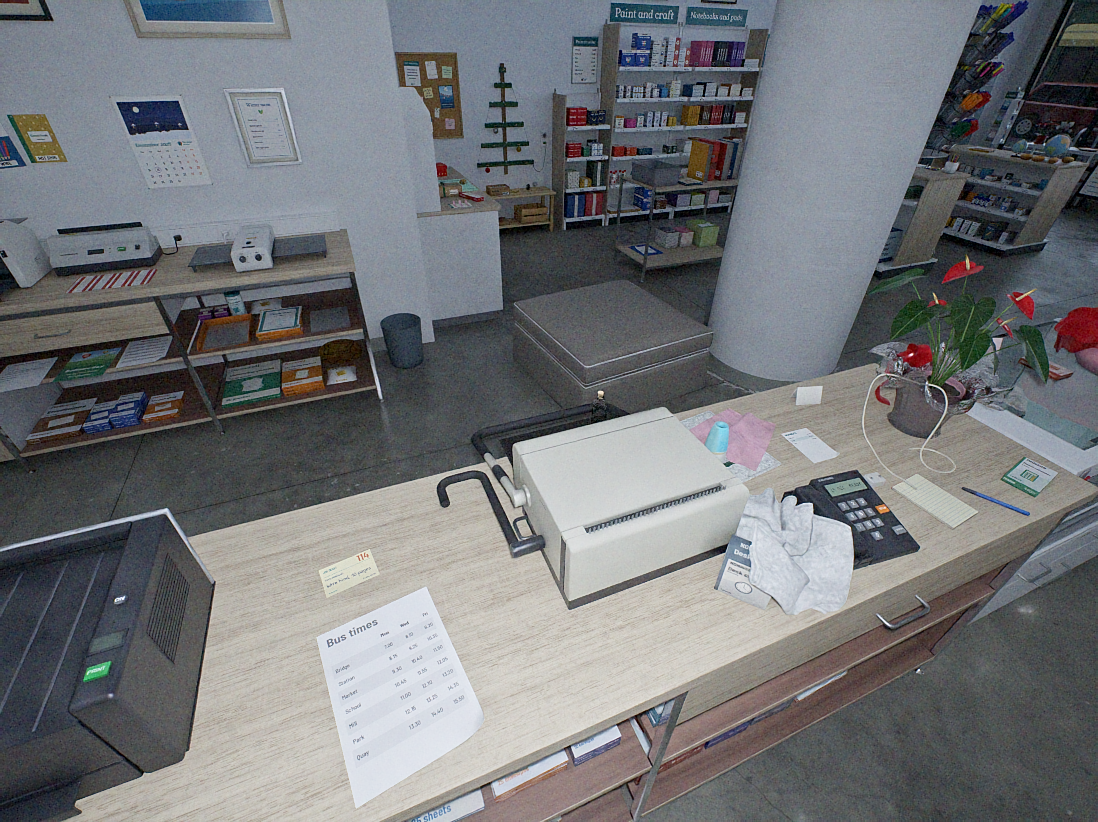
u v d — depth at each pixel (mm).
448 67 5099
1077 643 1891
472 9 4917
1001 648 1874
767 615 950
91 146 2484
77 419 2697
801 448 1352
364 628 919
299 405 3107
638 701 822
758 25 6059
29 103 2320
